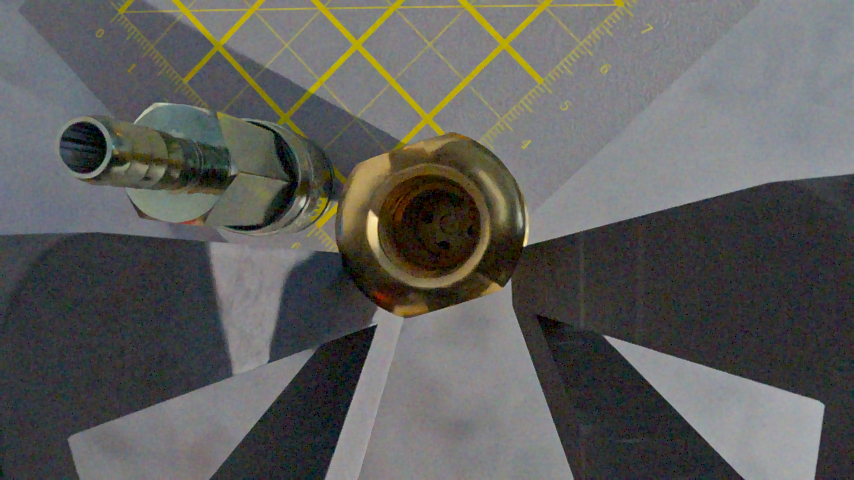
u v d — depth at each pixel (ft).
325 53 0.488
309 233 0.496
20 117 0.537
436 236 0.346
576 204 0.483
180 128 0.315
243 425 0.524
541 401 0.493
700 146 0.470
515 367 0.494
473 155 0.216
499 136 0.475
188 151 0.306
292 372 0.517
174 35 0.503
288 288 0.174
